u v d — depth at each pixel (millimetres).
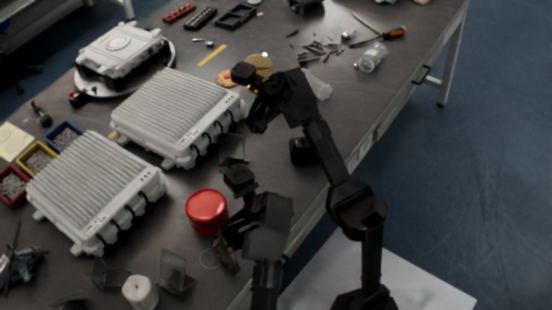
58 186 1181
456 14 1890
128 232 1185
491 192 2260
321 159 915
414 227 2149
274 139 1395
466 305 1182
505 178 2317
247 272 1093
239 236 826
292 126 905
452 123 2623
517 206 2187
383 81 1565
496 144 2491
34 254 1061
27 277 1051
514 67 2996
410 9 1913
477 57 3080
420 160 2437
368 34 1775
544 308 1789
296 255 2083
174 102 1387
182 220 1206
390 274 1269
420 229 2138
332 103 1496
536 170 2342
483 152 2454
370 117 1443
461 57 3080
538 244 2021
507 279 1913
